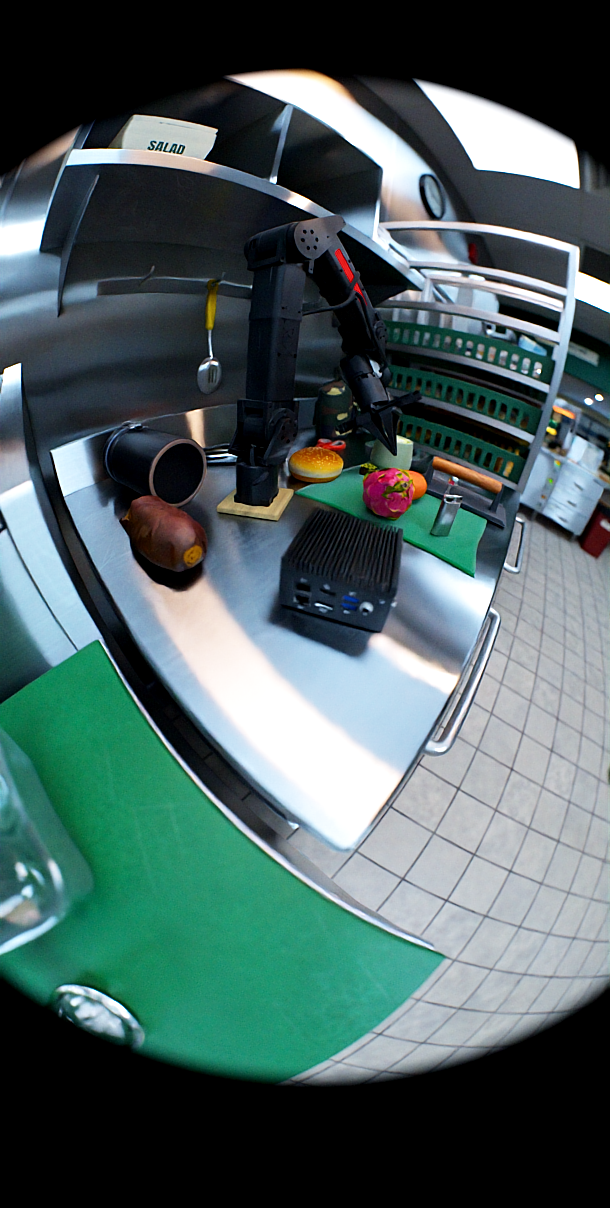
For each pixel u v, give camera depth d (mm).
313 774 161
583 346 1758
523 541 570
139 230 186
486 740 995
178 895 85
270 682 211
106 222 123
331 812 142
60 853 78
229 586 286
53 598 176
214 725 179
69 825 96
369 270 461
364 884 578
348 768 165
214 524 372
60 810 101
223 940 67
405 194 421
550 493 2591
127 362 404
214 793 160
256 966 55
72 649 207
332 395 686
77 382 348
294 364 307
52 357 277
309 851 671
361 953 65
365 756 172
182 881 93
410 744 179
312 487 485
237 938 70
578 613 1687
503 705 1126
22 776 105
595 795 673
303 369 767
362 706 202
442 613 284
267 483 382
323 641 246
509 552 2230
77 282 210
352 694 209
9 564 134
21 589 148
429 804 802
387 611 238
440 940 363
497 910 409
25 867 54
